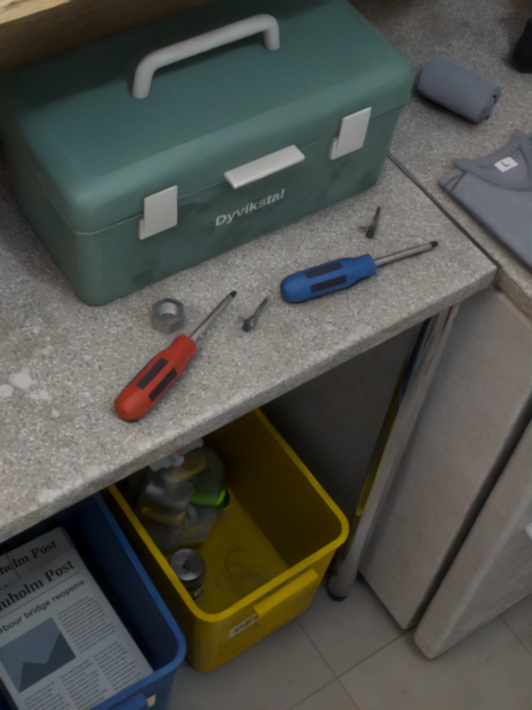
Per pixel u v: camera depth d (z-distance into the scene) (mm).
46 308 1059
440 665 1788
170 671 1466
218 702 1731
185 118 986
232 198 1043
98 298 1049
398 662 1787
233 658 1775
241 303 1077
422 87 1244
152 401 981
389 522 1653
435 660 1793
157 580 1667
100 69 1020
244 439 1803
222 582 1848
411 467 1514
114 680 1641
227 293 1084
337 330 1064
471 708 1749
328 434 1712
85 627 1688
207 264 1105
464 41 1347
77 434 976
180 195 986
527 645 1818
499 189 1182
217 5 1089
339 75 1035
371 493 1527
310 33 1071
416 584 1662
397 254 1105
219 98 1005
